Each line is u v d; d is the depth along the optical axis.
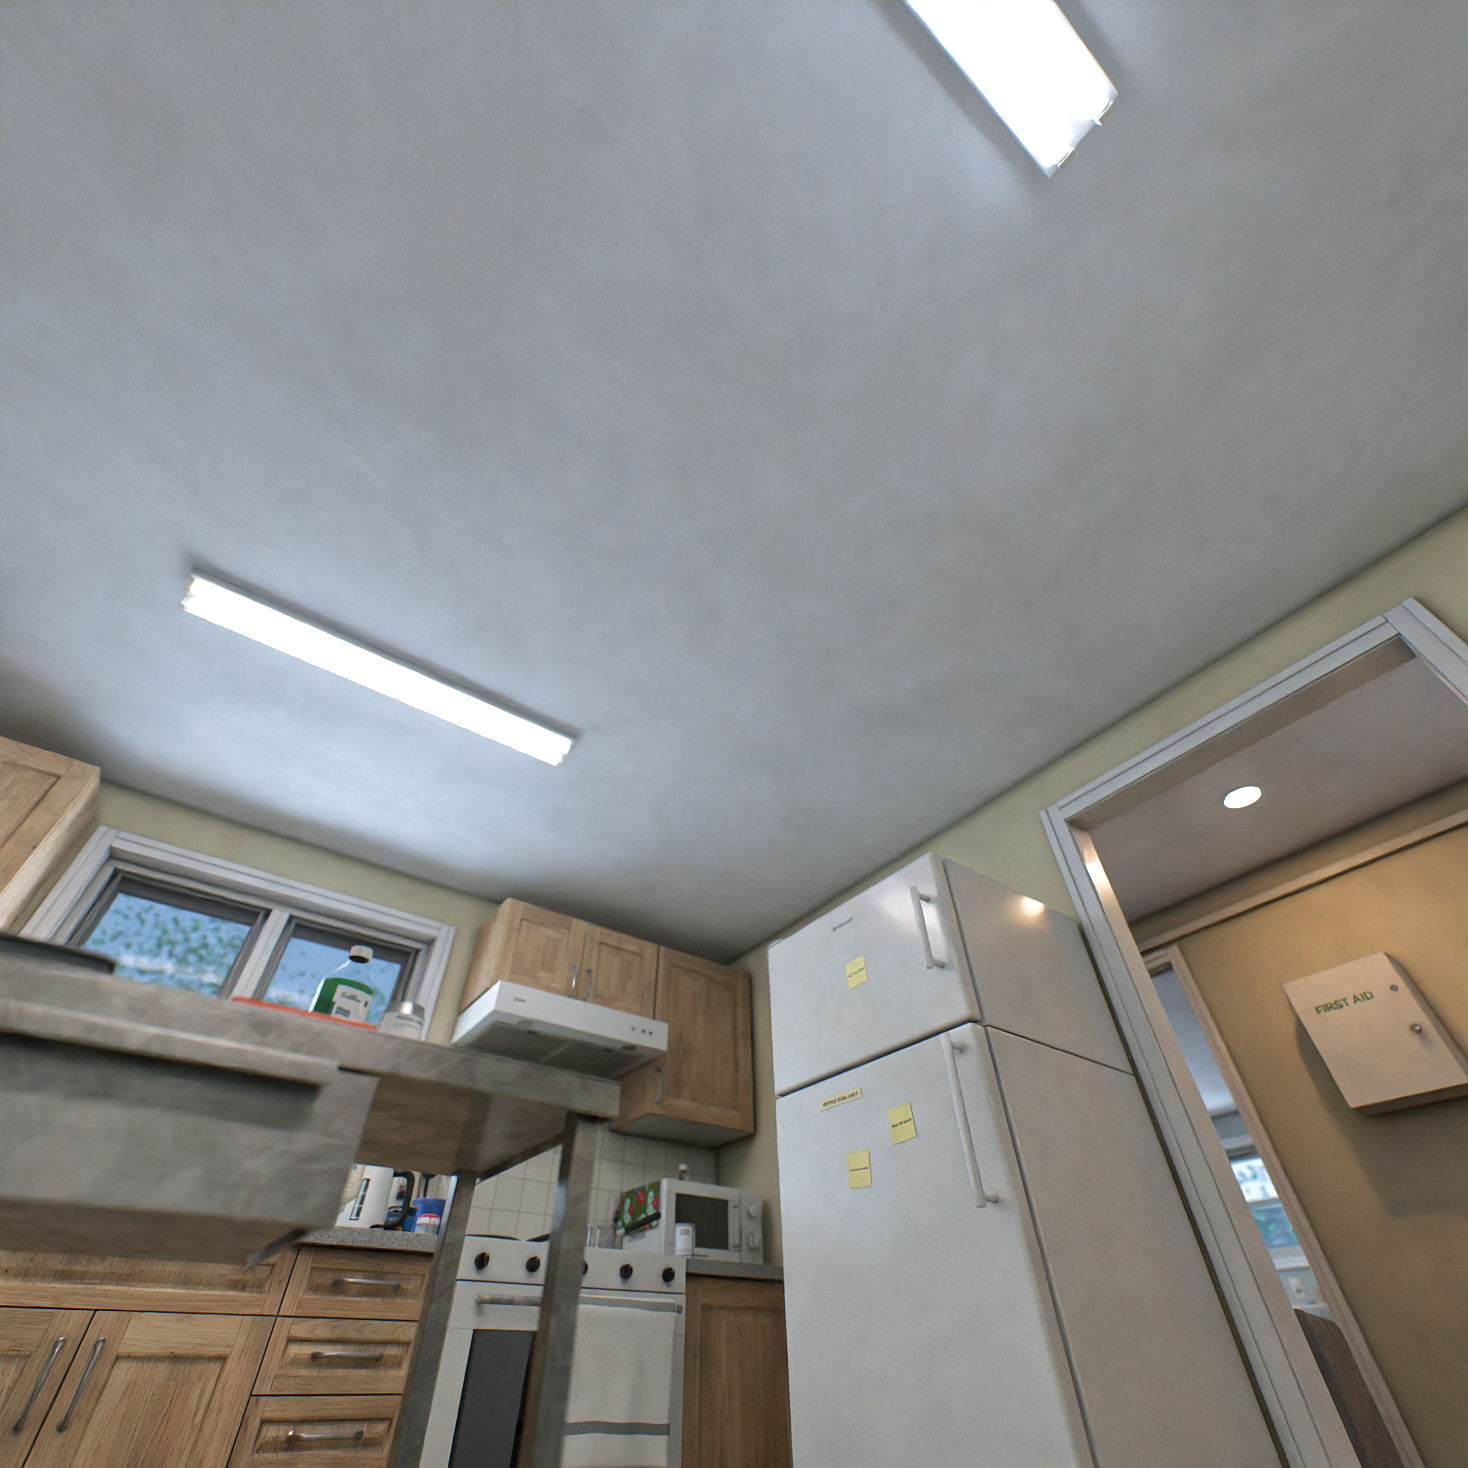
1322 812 2.876
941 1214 1.521
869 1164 1.720
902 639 2.196
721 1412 2.191
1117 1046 1.992
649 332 1.555
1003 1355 1.312
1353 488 1.838
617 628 2.156
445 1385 1.799
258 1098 0.747
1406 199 1.391
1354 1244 2.466
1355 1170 2.538
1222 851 3.079
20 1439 1.418
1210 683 2.259
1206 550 1.971
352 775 2.656
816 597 2.077
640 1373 2.001
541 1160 2.824
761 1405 2.270
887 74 1.253
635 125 1.301
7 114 1.283
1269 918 3.067
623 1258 2.218
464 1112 0.991
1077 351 1.590
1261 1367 1.528
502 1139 1.097
